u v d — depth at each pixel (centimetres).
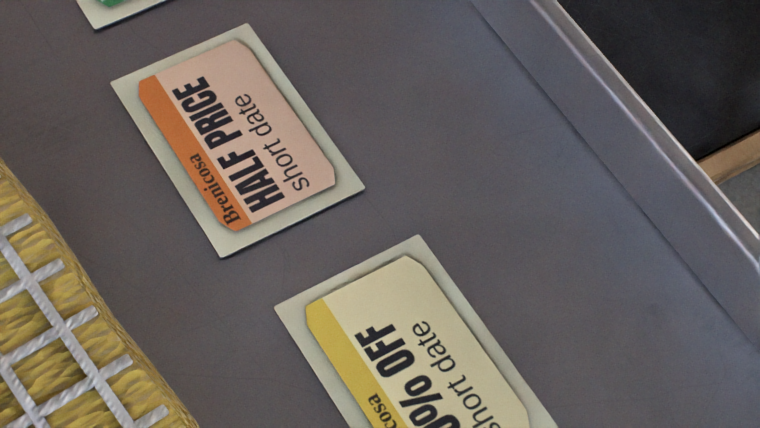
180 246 34.3
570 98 35.7
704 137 127.3
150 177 35.4
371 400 32.1
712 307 33.8
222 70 36.9
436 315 33.2
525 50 36.7
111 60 37.2
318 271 34.0
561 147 36.1
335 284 33.7
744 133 128.1
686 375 32.8
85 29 37.8
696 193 32.5
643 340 33.3
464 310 33.4
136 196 35.1
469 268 34.2
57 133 36.0
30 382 30.5
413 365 32.6
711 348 33.2
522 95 36.9
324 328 33.0
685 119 127.5
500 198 35.2
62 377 30.6
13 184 33.1
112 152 35.7
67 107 36.4
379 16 38.2
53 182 35.2
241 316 33.4
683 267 34.3
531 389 32.5
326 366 32.6
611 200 35.3
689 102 128.0
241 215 34.6
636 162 34.2
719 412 32.3
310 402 32.3
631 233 34.8
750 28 131.3
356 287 33.6
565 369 32.8
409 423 31.8
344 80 37.0
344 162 35.6
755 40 131.0
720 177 125.4
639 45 128.8
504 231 34.7
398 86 37.0
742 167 127.6
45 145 35.8
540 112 36.6
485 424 31.8
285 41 37.7
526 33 36.3
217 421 32.0
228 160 35.4
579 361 32.9
